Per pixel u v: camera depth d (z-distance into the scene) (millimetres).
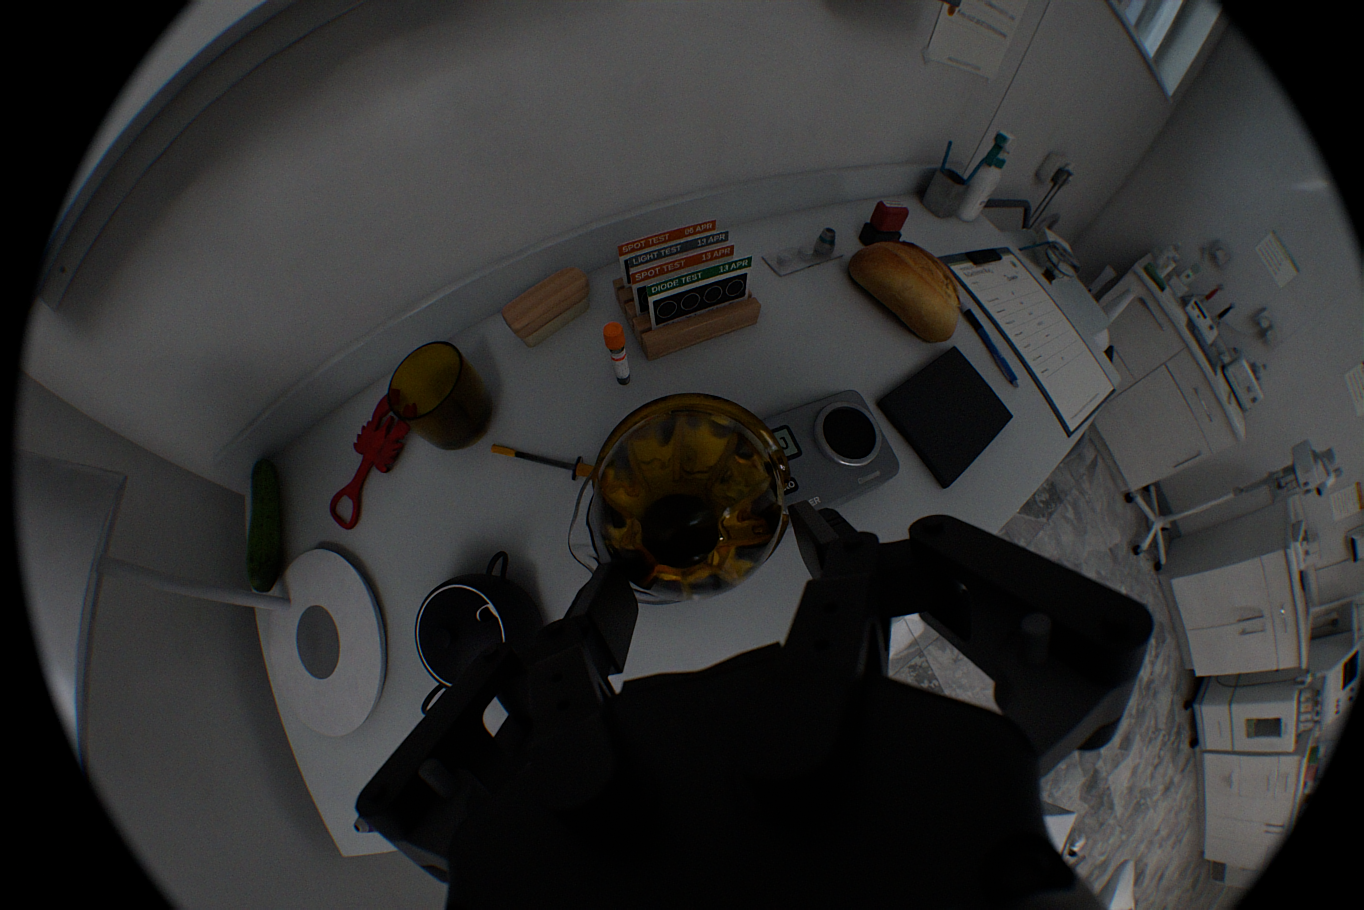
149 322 107
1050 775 907
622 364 336
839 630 54
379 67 129
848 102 350
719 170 390
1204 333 755
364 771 220
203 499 248
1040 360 424
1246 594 629
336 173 175
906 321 395
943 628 75
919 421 359
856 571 76
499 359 378
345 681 238
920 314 370
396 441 329
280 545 280
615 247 411
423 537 309
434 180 240
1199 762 718
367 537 304
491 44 163
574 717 52
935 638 1131
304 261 212
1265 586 522
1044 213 876
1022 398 400
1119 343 1099
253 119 87
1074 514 1313
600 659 97
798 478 309
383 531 307
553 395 365
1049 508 1317
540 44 183
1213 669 779
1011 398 399
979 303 450
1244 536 720
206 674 166
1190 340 750
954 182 491
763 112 333
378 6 86
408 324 336
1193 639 938
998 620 54
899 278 364
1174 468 994
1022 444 377
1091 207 1008
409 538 308
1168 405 954
